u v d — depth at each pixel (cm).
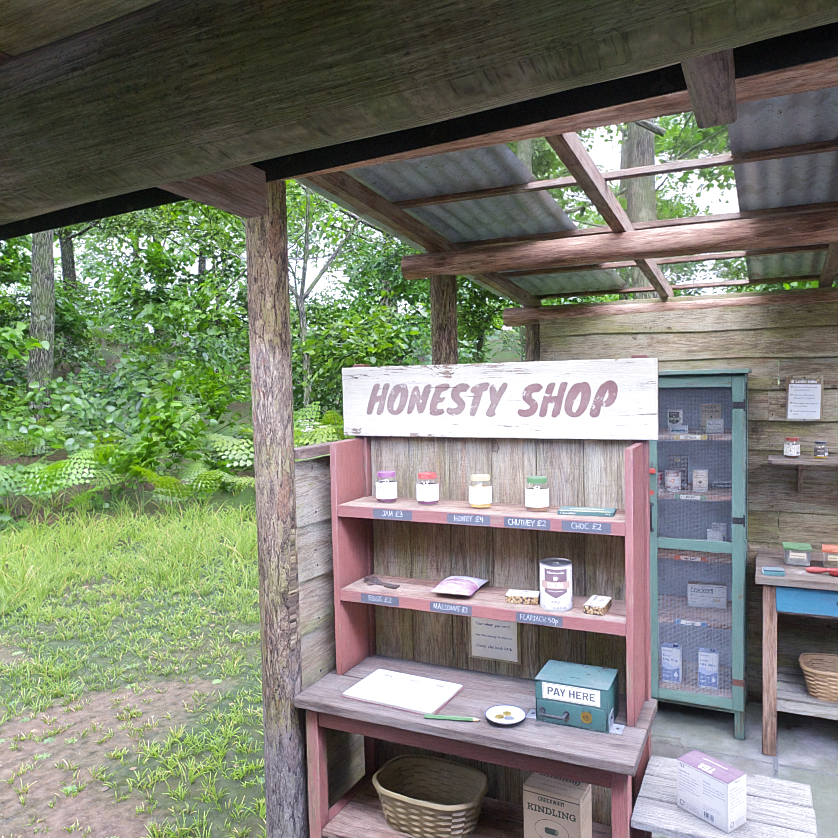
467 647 229.2
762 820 174.7
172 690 435.9
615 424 200.8
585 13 41.3
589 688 187.0
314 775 213.9
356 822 217.5
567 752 177.6
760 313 390.6
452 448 227.3
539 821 197.9
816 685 347.6
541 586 201.3
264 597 212.3
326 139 54.1
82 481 887.8
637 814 178.3
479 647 226.7
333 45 46.4
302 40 46.9
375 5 44.2
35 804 319.9
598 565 210.0
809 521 386.8
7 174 62.6
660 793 186.8
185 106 52.8
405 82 47.2
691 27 41.2
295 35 46.9
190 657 487.6
